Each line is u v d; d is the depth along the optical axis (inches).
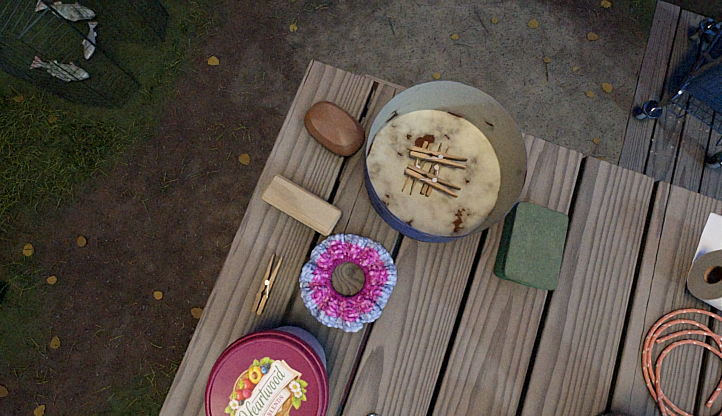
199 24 55.67
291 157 18.58
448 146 18.82
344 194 18.28
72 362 46.50
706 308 17.62
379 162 18.58
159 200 50.59
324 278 16.97
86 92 53.21
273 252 17.69
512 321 17.32
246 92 53.61
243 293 17.31
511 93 54.58
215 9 56.06
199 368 16.66
